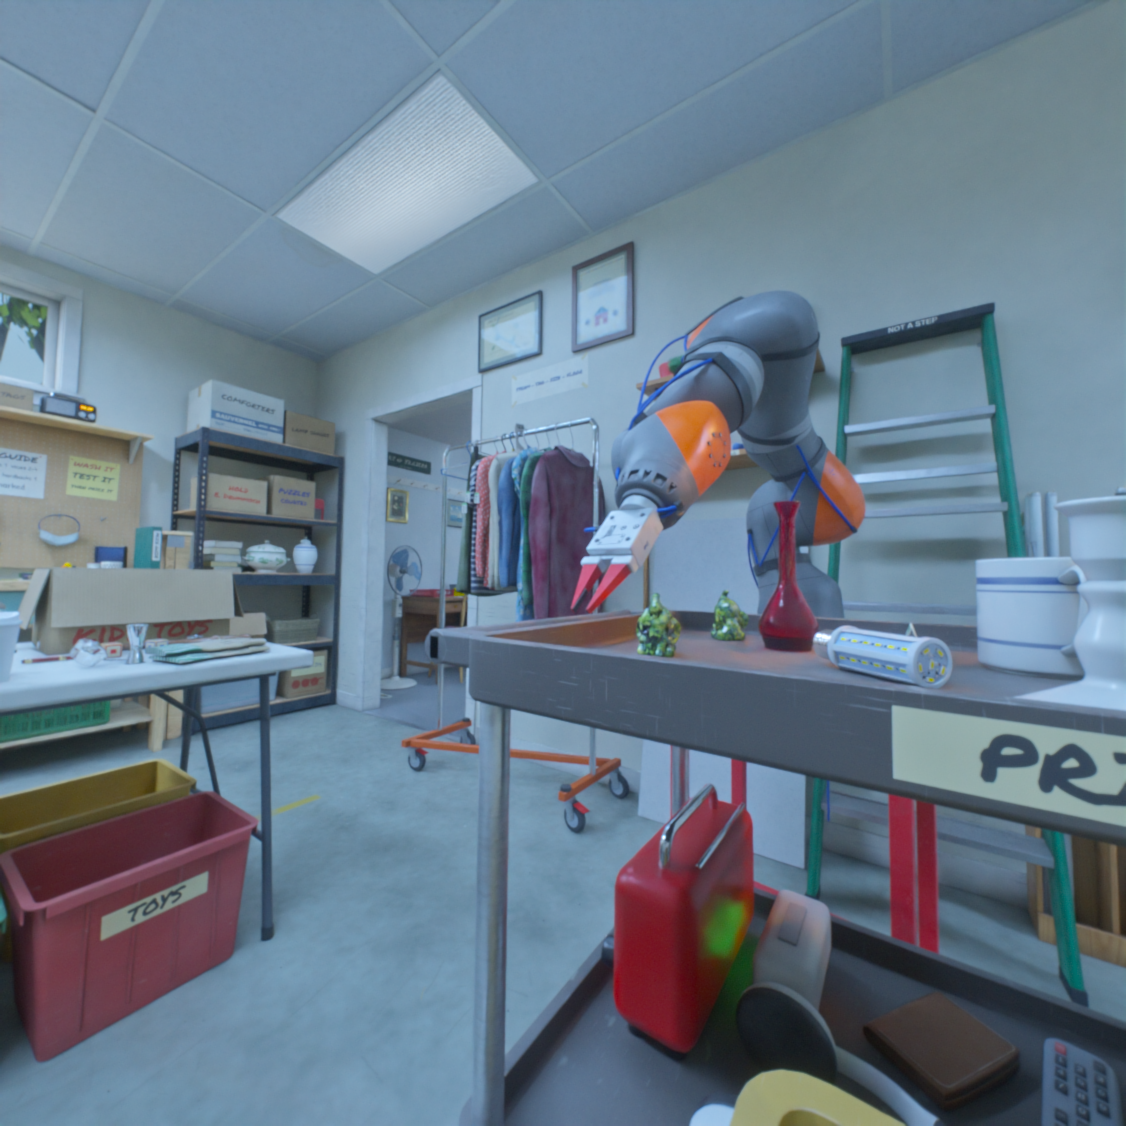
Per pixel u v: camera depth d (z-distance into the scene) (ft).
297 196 7.329
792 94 5.701
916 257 5.521
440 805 6.699
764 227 6.505
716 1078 1.438
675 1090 1.403
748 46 5.194
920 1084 1.408
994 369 4.730
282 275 9.317
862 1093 1.402
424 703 11.972
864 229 5.831
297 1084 3.022
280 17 4.987
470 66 5.436
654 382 6.470
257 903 4.666
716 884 1.627
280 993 3.673
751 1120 0.646
